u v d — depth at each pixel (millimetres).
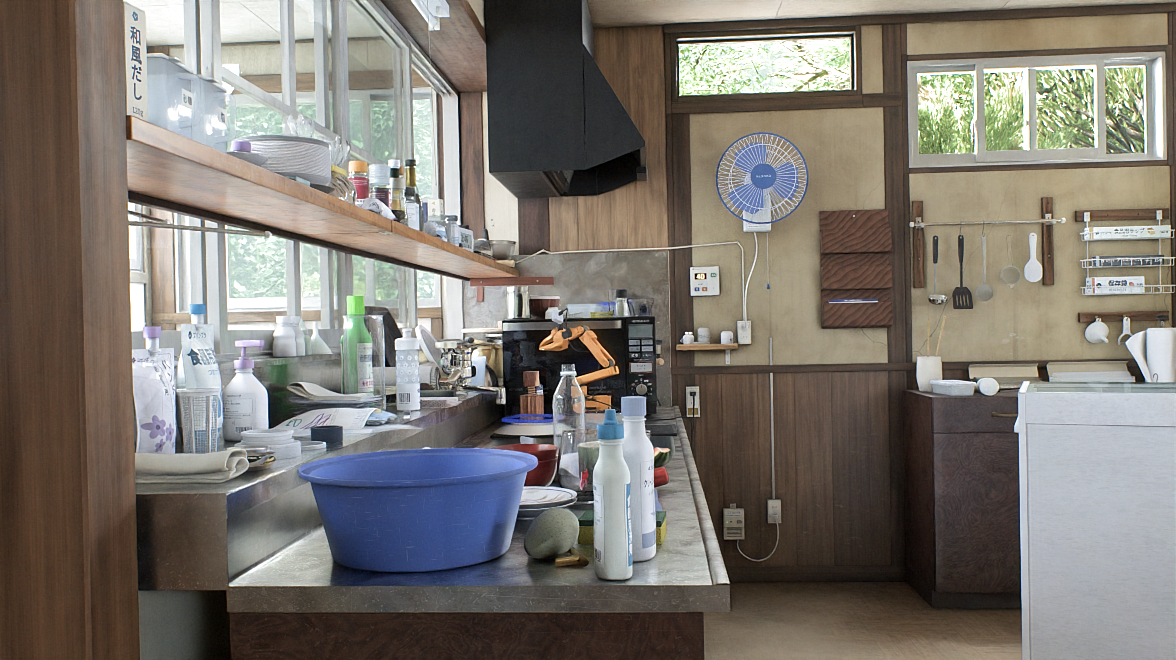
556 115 3680
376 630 1167
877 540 4356
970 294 4243
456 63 3965
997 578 3869
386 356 2785
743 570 4391
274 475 1324
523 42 3685
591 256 4425
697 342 4331
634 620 1146
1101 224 4273
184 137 1288
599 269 4424
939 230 4320
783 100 4352
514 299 3340
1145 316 4247
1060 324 4290
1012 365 4258
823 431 4366
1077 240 4281
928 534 3974
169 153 1250
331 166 2072
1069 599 2219
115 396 1119
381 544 1215
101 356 1092
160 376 1489
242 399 1730
